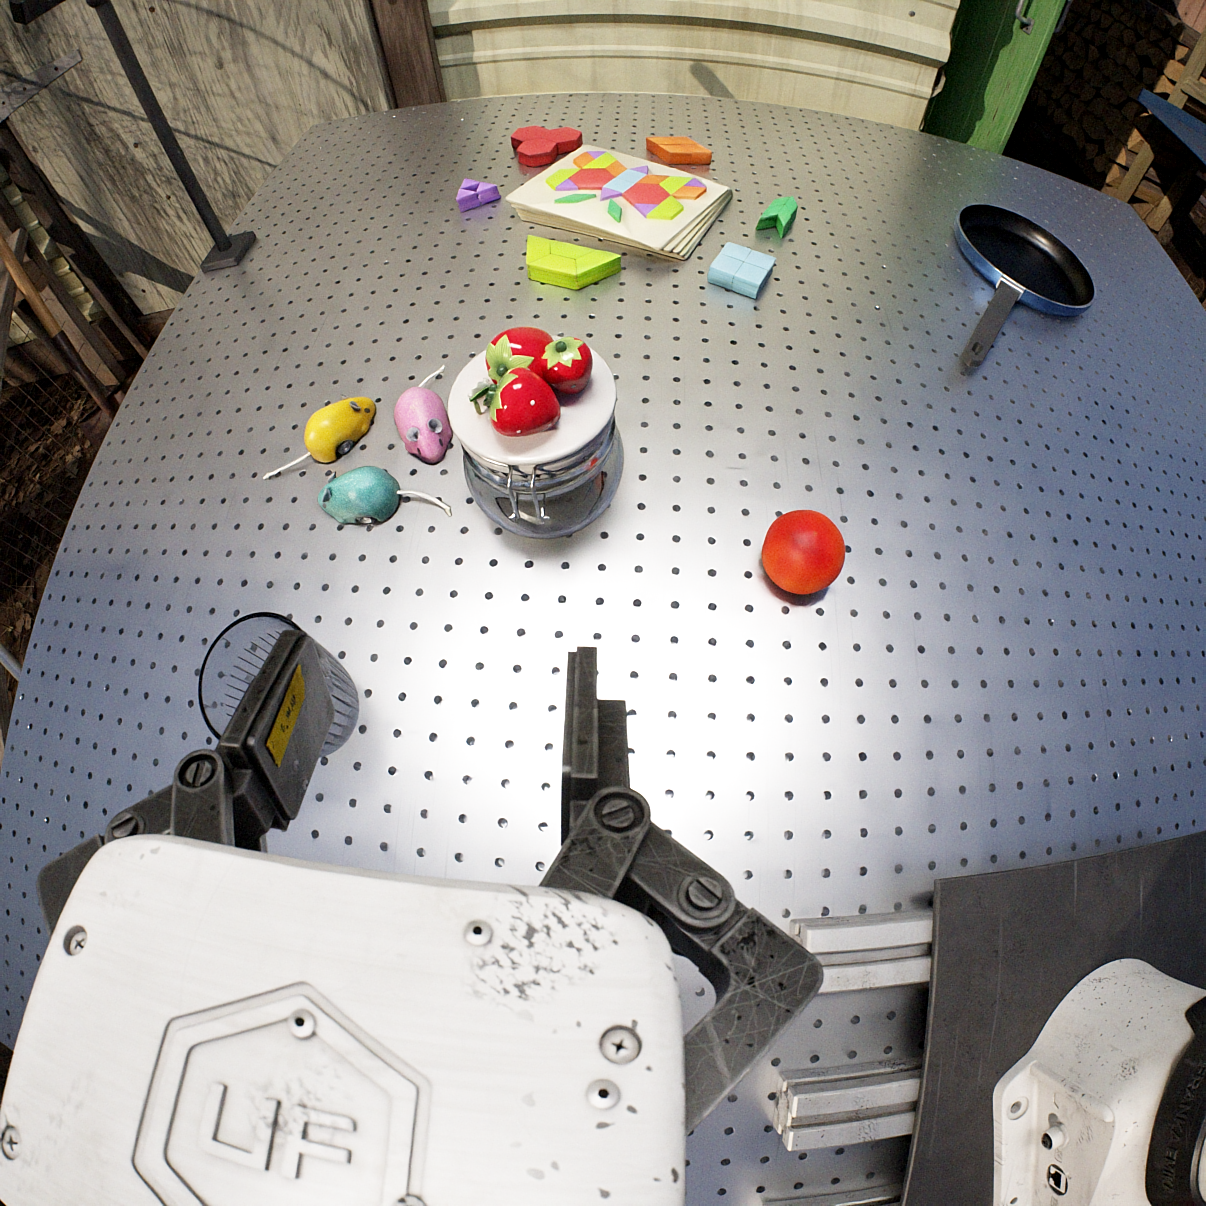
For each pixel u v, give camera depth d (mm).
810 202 590
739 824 349
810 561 365
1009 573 409
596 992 67
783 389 474
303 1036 55
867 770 359
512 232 565
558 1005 65
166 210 978
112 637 400
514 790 360
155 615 407
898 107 822
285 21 637
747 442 453
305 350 508
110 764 360
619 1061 61
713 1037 78
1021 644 387
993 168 668
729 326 503
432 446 438
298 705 130
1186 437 469
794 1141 238
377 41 718
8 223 828
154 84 679
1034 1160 199
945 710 372
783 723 373
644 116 679
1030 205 630
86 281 1119
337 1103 50
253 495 446
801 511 381
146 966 57
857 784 356
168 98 719
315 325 521
